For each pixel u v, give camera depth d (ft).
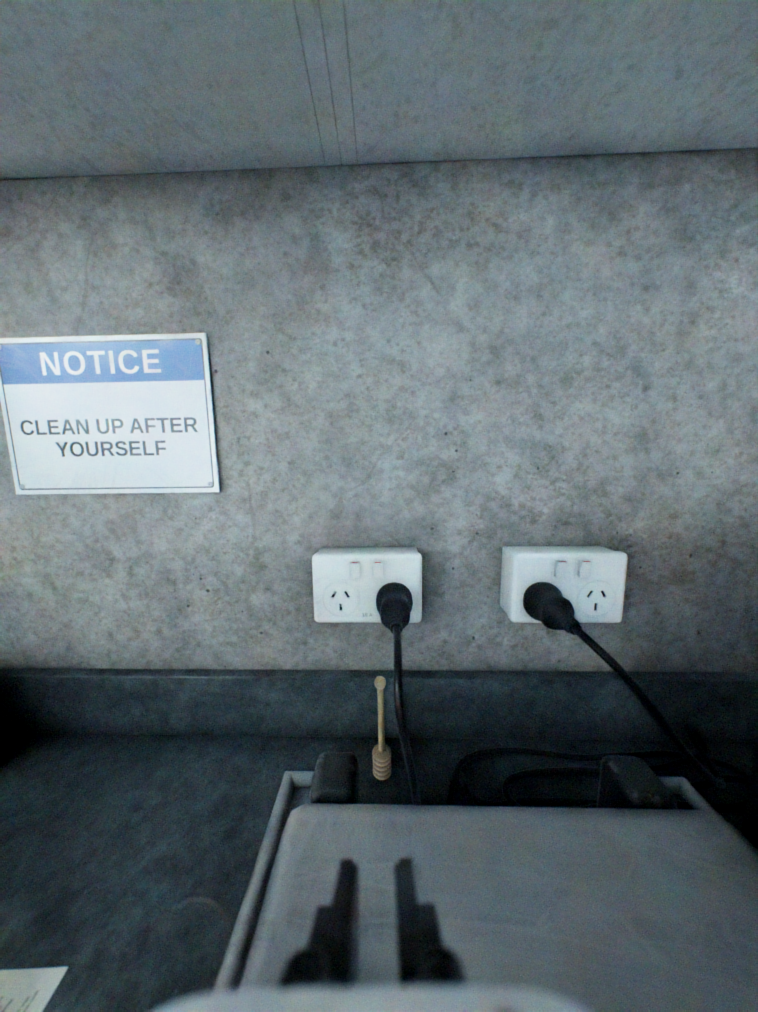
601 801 0.846
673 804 0.736
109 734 1.290
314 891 0.544
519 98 0.843
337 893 0.358
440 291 1.073
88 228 1.077
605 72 0.790
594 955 0.469
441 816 0.659
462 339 1.092
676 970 0.454
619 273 1.051
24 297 1.114
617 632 1.222
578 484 1.149
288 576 1.228
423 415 1.131
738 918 0.505
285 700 1.242
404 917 0.323
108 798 1.039
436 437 1.140
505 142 0.958
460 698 1.219
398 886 0.372
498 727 1.232
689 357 1.080
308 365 1.118
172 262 1.085
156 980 0.668
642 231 1.032
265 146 0.960
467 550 1.194
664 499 1.148
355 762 0.847
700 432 1.112
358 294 1.082
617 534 1.170
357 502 1.181
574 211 1.029
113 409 1.148
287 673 1.251
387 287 1.076
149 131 0.913
